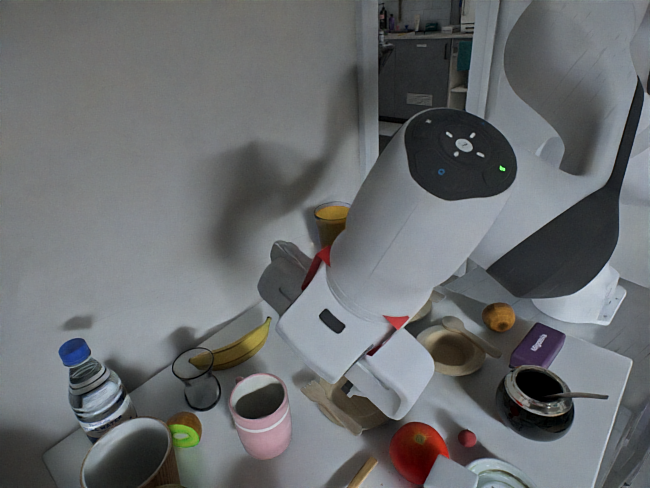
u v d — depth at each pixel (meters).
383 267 0.266
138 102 0.585
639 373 0.781
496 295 1.009
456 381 0.662
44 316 0.574
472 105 1.684
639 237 1.489
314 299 0.317
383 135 4.271
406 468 0.504
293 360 0.732
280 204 0.864
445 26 3.903
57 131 0.521
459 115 0.248
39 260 0.549
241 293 0.855
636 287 0.990
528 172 0.295
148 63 0.580
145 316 0.697
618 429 0.750
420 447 0.508
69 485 0.570
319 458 0.571
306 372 0.706
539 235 0.286
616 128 0.346
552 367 0.669
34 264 0.546
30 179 0.514
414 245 0.244
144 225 0.648
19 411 0.587
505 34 1.494
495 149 0.236
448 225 0.230
